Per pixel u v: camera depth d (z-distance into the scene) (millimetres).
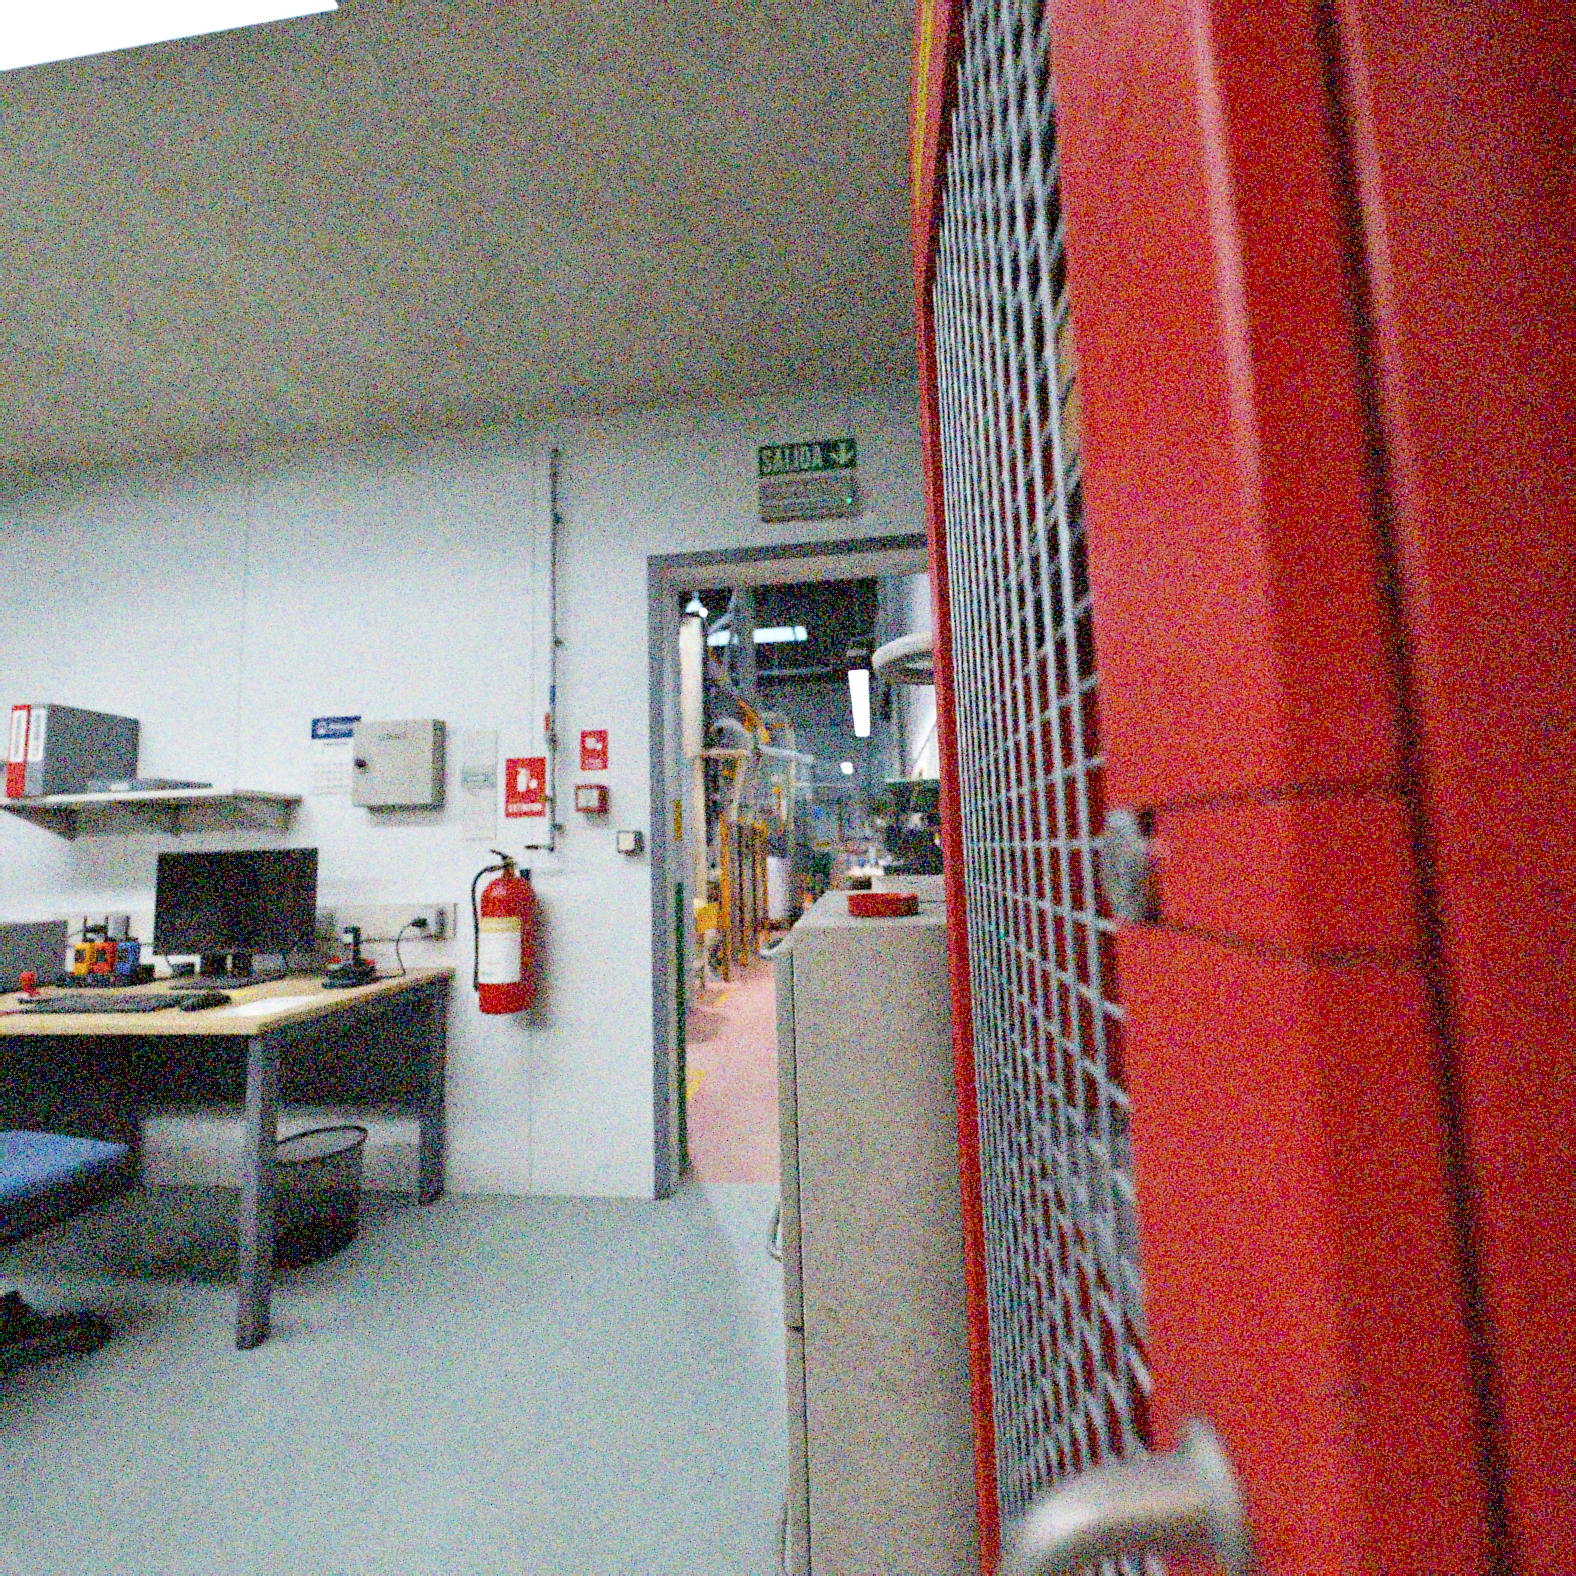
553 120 1450
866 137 1505
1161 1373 149
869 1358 539
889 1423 533
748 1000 4951
